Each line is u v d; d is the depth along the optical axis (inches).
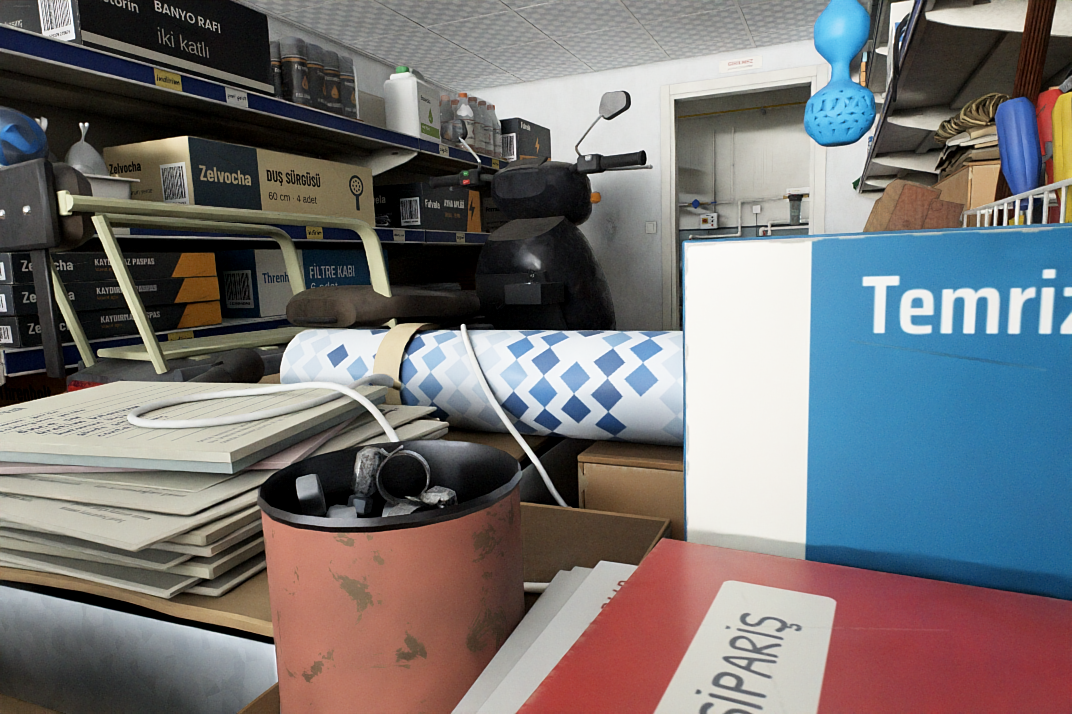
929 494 8.56
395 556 7.19
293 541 7.36
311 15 156.20
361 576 7.19
